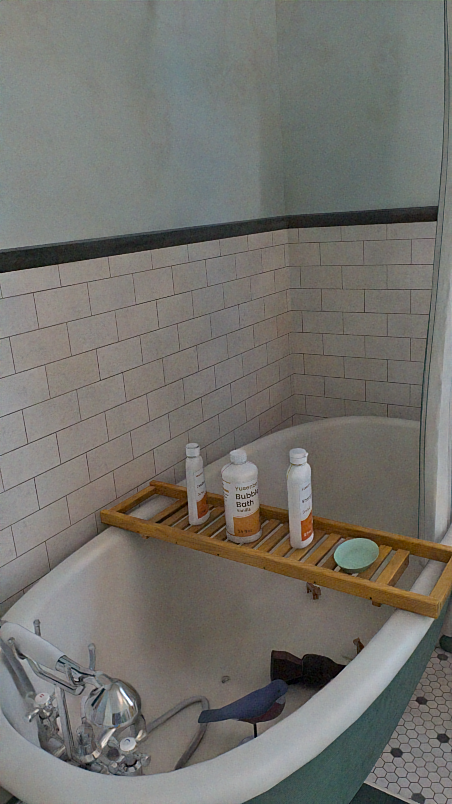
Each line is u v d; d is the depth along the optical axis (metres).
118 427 1.560
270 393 2.168
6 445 1.291
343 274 2.085
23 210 1.283
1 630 0.912
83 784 0.805
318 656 1.500
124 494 1.603
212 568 1.718
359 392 2.173
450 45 1.082
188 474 1.386
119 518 1.438
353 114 1.935
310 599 1.823
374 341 2.091
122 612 1.426
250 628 1.719
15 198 1.264
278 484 1.935
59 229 1.363
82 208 1.411
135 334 1.577
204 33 1.701
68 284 1.384
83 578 1.316
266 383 2.139
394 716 1.241
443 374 1.259
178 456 1.774
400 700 1.252
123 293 1.528
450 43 1.081
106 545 1.392
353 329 2.120
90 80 1.393
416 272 1.952
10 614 1.164
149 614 1.509
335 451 2.034
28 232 1.298
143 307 1.592
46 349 1.352
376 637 1.033
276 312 2.147
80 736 0.929
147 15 1.518
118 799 0.781
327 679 1.474
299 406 2.322
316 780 0.999
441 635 1.830
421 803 1.399
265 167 2.020
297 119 2.037
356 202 2.006
